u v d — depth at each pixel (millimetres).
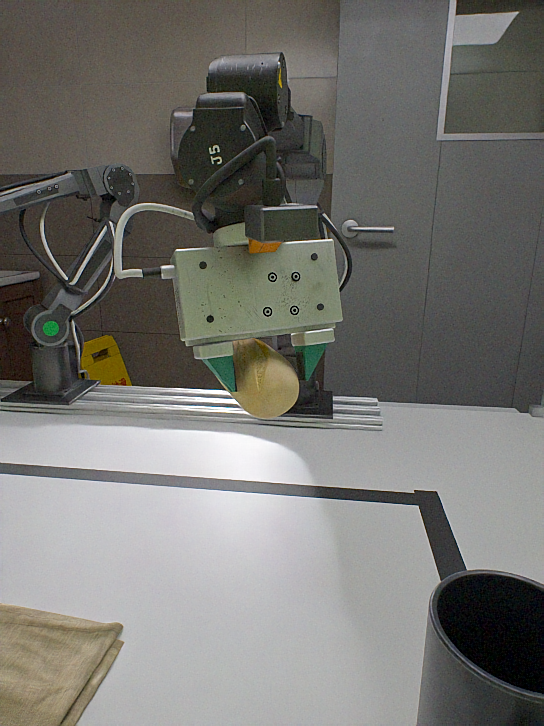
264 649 403
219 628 423
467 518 583
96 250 888
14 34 1760
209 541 537
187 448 753
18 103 1824
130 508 596
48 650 394
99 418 862
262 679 377
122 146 1810
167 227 1868
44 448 748
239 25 1647
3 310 1754
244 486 647
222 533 551
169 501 612
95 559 507
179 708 354
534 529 564
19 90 1810
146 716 348
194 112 349
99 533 548
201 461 713
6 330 1775
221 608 445
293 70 1660
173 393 940
